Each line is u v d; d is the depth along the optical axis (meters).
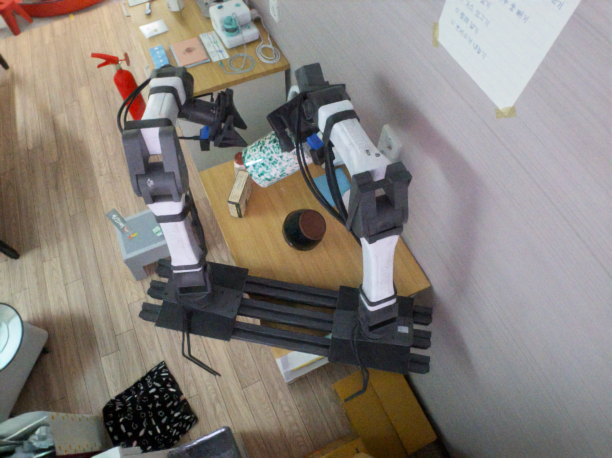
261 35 1.506
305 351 0.950
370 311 0.806
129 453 0.929
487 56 0.578
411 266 1.076
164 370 1.601
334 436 1.530
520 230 0.663
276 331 0.946
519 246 0.680
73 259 1.849
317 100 0.716
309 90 0.756
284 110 0.880
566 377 0.680
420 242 1.032
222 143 0.944
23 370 1.510
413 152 0.894
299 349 0.932
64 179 2.062
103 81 2.412
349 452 1.155
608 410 0.604
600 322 0.564
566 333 0.643
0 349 1.384
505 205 0.675
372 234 0.665
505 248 0.719
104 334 1.690
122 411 1.497
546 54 0.485
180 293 0.892
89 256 1.859
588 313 0.582
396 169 0.619
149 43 1.477
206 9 1.579
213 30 1.517
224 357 1.662
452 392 1.199
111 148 2.163
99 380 1.600
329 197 1.164
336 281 1.051
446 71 0.682
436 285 1.038
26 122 2.250
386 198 0.664
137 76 2.434
